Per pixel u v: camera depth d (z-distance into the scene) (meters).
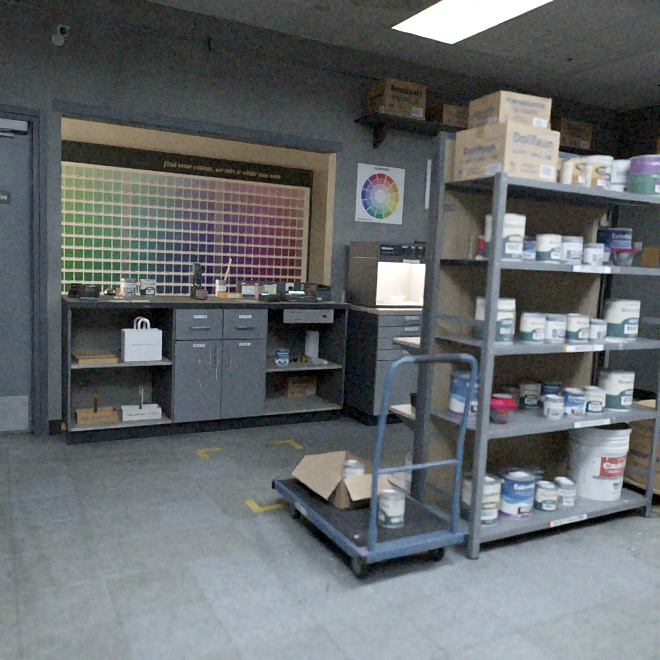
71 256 5.896
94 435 4.018
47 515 2.902
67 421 3.900
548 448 3.390
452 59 5.001
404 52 4.888
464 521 2.812
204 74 4.339
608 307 3.140
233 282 6.685
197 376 4.224
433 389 2.963
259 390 4.454
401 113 4.763
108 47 4.030
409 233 5.311
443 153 2.823
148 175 6.138
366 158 5.026
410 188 5.261
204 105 4.365
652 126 6.069
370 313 4.669
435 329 2.907
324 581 2.425
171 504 3.094
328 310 4.642
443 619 2.205
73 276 5.925
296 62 4.625
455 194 2.886
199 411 4.261
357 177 5.003
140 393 4.268
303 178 6.925
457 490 2.520
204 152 6.401
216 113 4.411
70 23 3.911
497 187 2.497
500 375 3.157
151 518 2.922
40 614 2.122
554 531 2.990
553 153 2.668
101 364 3.948
